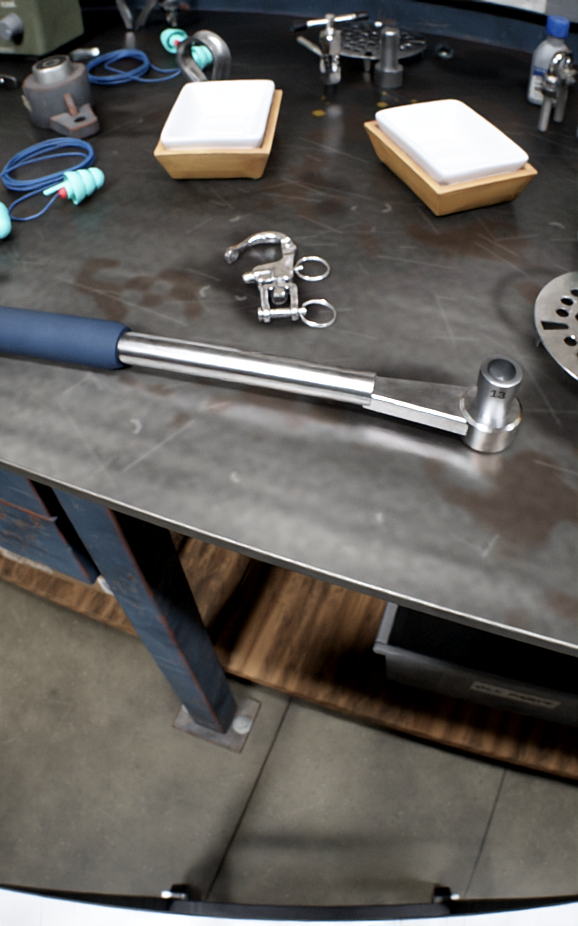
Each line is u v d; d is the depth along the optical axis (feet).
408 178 1.825
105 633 4.267
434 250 1.724
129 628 3.513
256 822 3.592
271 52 2.487
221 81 2.186
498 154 1.784
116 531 1.901
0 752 3.811
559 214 1.820
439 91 2.258
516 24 2.418
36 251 1.788
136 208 1.873
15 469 1.392
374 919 1.132
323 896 3.337
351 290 1.642
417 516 1.292
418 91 2.256
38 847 3.483
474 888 3.314
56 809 3.622
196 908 2.765
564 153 2.018
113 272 1.715
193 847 3.510
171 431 1.420
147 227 1.818
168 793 3.692
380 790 3.677
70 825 3.569
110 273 1.713
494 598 1.192
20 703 3.996
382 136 1.845
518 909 1.121
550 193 1.880
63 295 1.675
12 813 3.595
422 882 3.356
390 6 2.554
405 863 3.426
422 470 1.349
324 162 1.974
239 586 3.642
